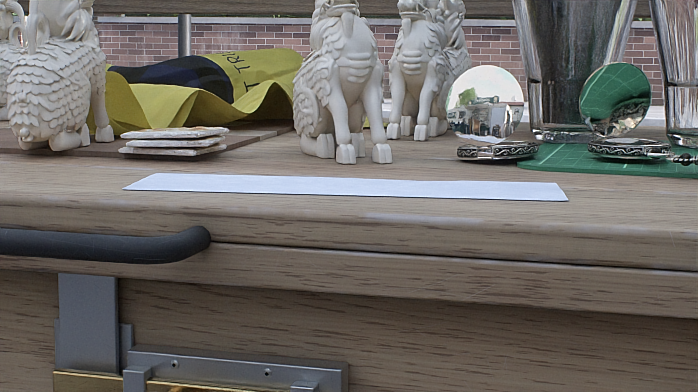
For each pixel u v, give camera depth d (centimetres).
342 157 66.6
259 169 63.6
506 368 50.6
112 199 51.4
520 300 47.0
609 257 45.8
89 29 70.7
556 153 72.4
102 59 71.6
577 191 56.0
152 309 54.7
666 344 48.6
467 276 47.4
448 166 66.4
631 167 64.8
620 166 65.2
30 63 66.7
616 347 49.2
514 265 46.8
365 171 63.3
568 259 46.3
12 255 52.9
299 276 49.3
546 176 62.1
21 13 97.1
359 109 70.7
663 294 45.4
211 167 64.2
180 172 61.7
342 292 49.0
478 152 67.4
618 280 45.8
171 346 54.8
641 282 45.6
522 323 50.1
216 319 53.9
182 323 54.4
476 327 50.7
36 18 67.0
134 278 51.6
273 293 53.0
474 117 67.1
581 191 56.0
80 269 52.1
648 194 55.2
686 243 44.9
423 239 47.7
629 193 55.5
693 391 48.6
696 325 48.2
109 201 51.3
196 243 48.5
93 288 54.5
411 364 51.7
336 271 48.9
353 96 69.1
